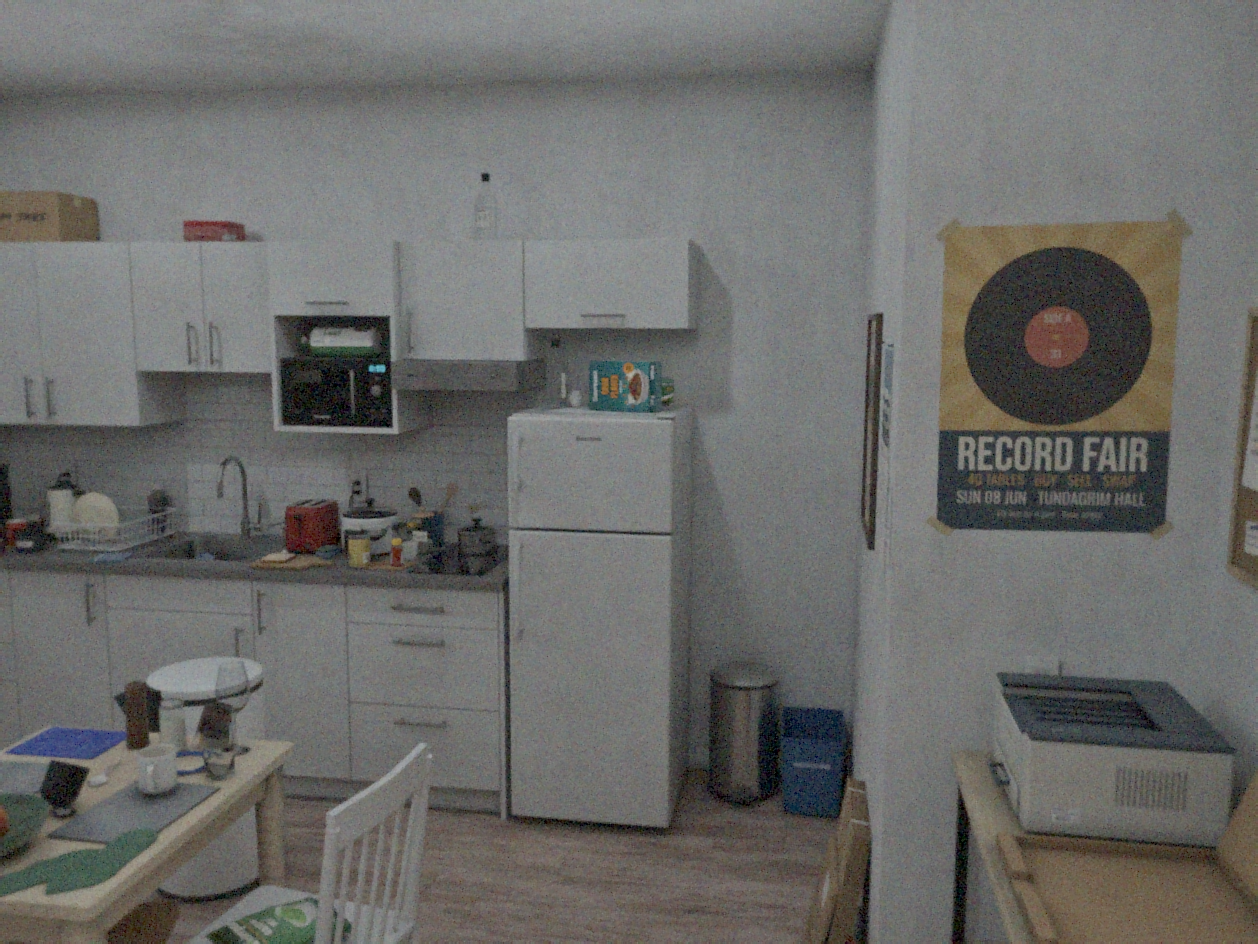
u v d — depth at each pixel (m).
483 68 3.959
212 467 4.626
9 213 4.316
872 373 3.222
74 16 3.347
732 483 4.267
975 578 2.340
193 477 4.647
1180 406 2.224
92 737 2.807
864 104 3.995
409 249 4.018
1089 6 2.153
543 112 4.196
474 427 4.405
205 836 2.456
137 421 4.300
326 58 3.831
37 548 4.261
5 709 4.265
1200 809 1.896
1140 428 2.240
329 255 4.016
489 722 3.928
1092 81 2.170
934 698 2.390
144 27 3.459
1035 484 2.290
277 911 2.409
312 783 4.156
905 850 2.447
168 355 4.240
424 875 3.577
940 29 2.204
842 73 3.993
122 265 4.221
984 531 2.323
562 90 4.173
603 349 4.282
